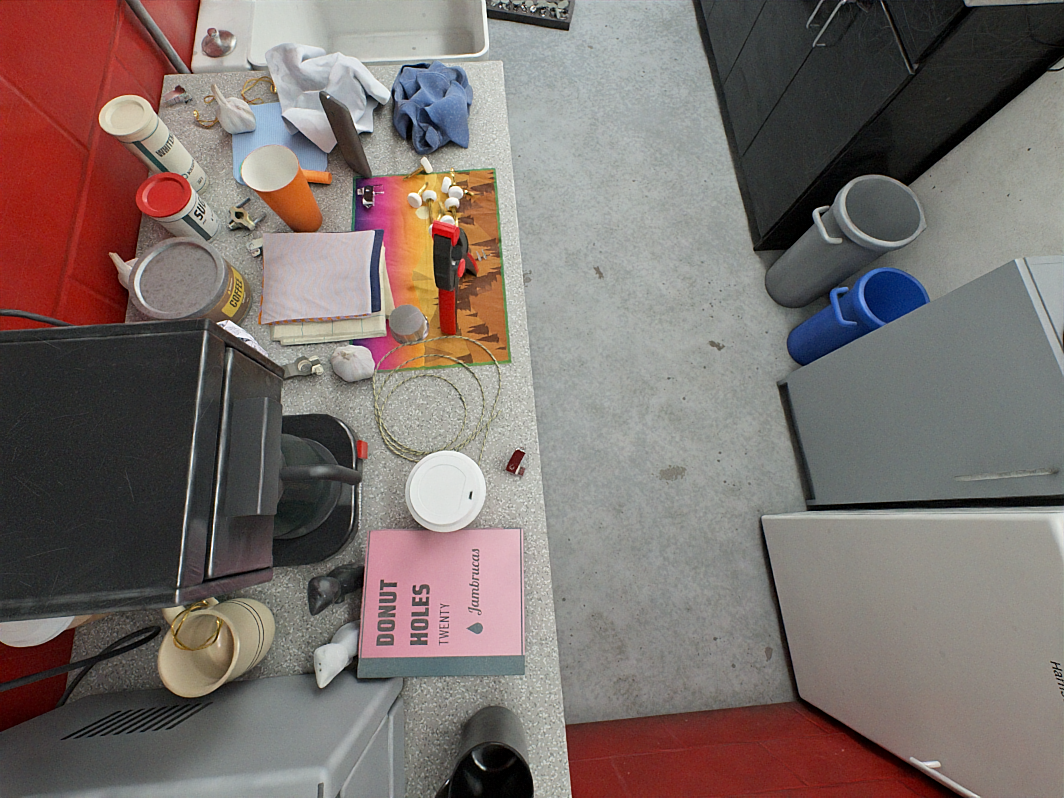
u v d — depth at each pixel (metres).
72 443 0.288
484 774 0.505
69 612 0.263
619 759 1.113
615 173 1.838
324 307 0.646
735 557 1.452
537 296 1.685
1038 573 0.693
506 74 1.965
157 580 0.268
